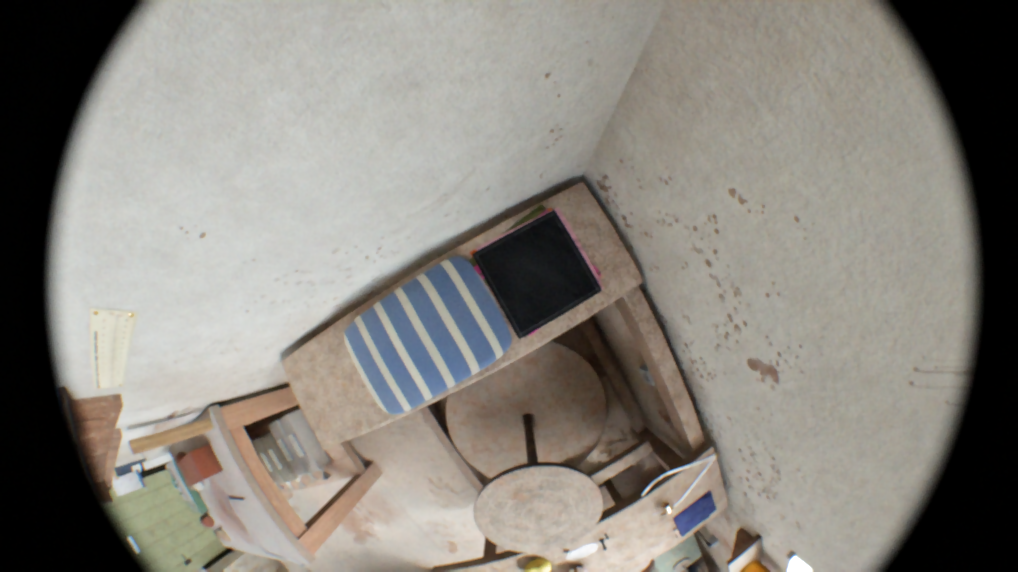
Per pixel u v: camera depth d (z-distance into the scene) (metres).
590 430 1.049
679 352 0.602
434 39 0.146
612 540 0.491
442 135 0.268
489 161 0.375
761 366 0.317
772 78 0.121
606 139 0.458
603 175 0.548
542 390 1.065
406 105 0.199
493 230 0.575
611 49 0.231
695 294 0.444
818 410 0.190
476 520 0.450
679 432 0.610
